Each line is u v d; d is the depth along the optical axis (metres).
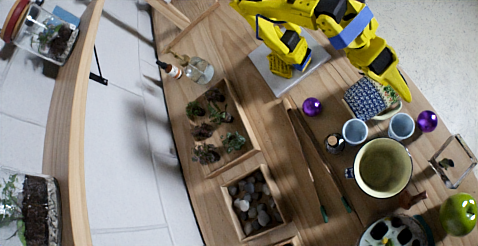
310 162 0.425
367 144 0.281
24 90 0.285
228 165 0.487
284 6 0.246
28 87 0.297
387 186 0.296
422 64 1.078
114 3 0.770
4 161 0.199
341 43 0.217
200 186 0.543
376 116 0.367
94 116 0.433
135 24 0.845
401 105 0.344
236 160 0.480
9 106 0.243
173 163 0.593
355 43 0.222
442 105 0.957
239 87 0.575
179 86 0.707
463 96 0.887
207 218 0.503
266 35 0.346
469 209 0.203
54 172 0.203
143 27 0.899
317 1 0.214
